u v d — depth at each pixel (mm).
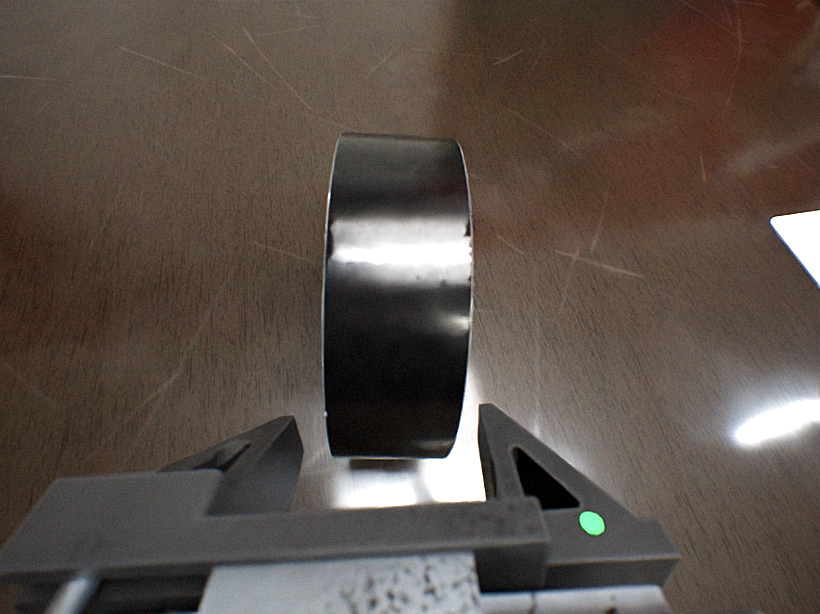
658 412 235
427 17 417
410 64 377
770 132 365
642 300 271
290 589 59
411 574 60
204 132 318
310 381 231
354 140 140
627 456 222
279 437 106
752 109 379
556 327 257
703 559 201
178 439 212
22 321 236
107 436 210
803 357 259
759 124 369
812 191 332
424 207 120
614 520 87
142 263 259
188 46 368
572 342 253
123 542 64
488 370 241
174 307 246
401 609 56
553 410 232
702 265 288
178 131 317
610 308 266
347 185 122
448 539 61
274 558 61
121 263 258
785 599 196
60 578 63
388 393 121
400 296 115
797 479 223
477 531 62
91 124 314
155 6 394
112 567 61
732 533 208
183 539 64
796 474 224
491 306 261
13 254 256
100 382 223
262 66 361
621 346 254
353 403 122
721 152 347
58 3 386
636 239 296
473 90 365
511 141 336
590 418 231
